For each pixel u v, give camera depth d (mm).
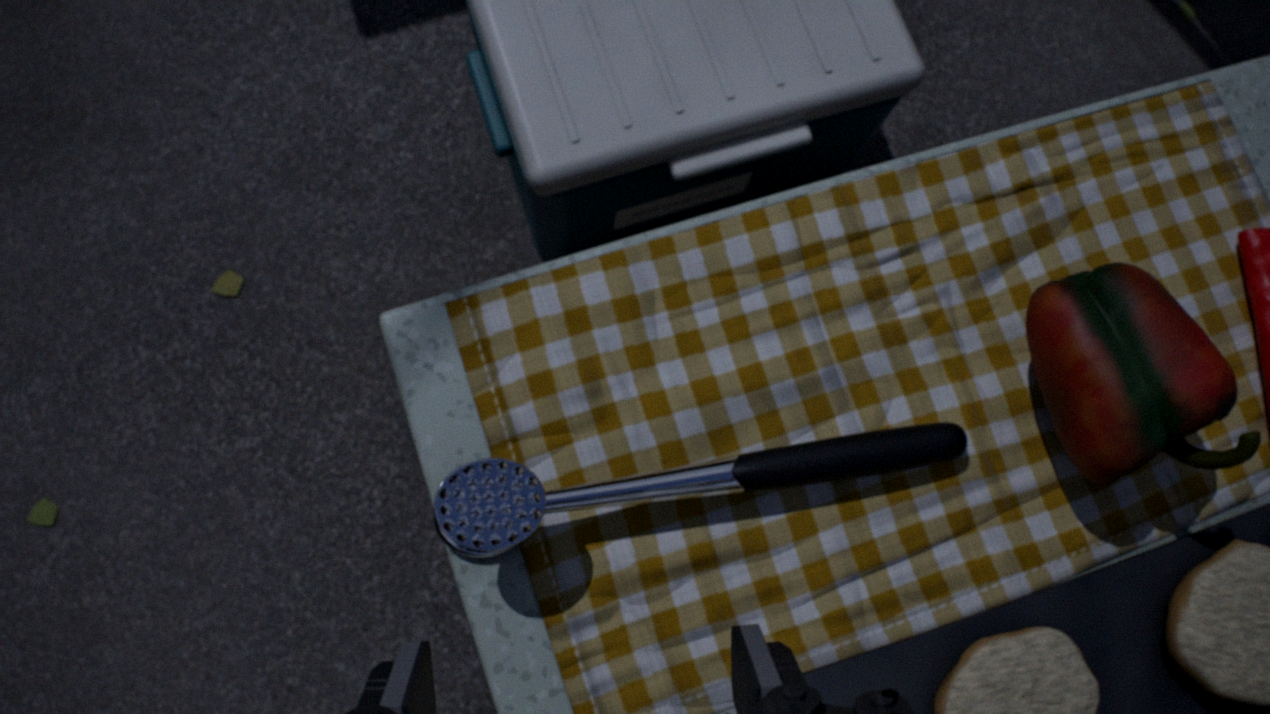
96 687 1126
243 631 1150
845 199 480
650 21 989
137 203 1256
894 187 482
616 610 435
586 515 443
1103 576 438
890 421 457
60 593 1148
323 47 1313
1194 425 392
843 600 439
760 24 994
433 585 1172
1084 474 422
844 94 986
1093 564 447
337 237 1257
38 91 1284
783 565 442
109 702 1124
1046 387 425
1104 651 431
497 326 459
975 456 456
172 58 1302
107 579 1154
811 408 457
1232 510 456
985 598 442
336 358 1224
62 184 1257
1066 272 477
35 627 1137
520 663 429
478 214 1271
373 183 1274
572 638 431
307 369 1220
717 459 432
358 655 1151
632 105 969
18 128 1272
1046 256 478
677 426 453
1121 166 491
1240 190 492
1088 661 429
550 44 979
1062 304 416
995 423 459
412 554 1179
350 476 1195
